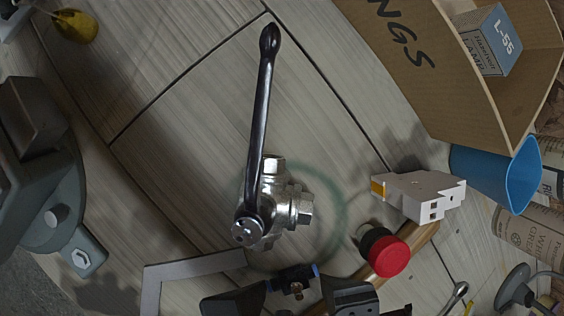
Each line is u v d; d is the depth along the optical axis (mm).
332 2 244
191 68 246
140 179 243
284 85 250
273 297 280
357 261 288
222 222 260
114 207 243
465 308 354
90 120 228
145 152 240
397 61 232
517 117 186
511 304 334
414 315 320
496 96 230
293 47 246
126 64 226
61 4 202
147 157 241
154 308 258
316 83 254
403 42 202
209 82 240
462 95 183
